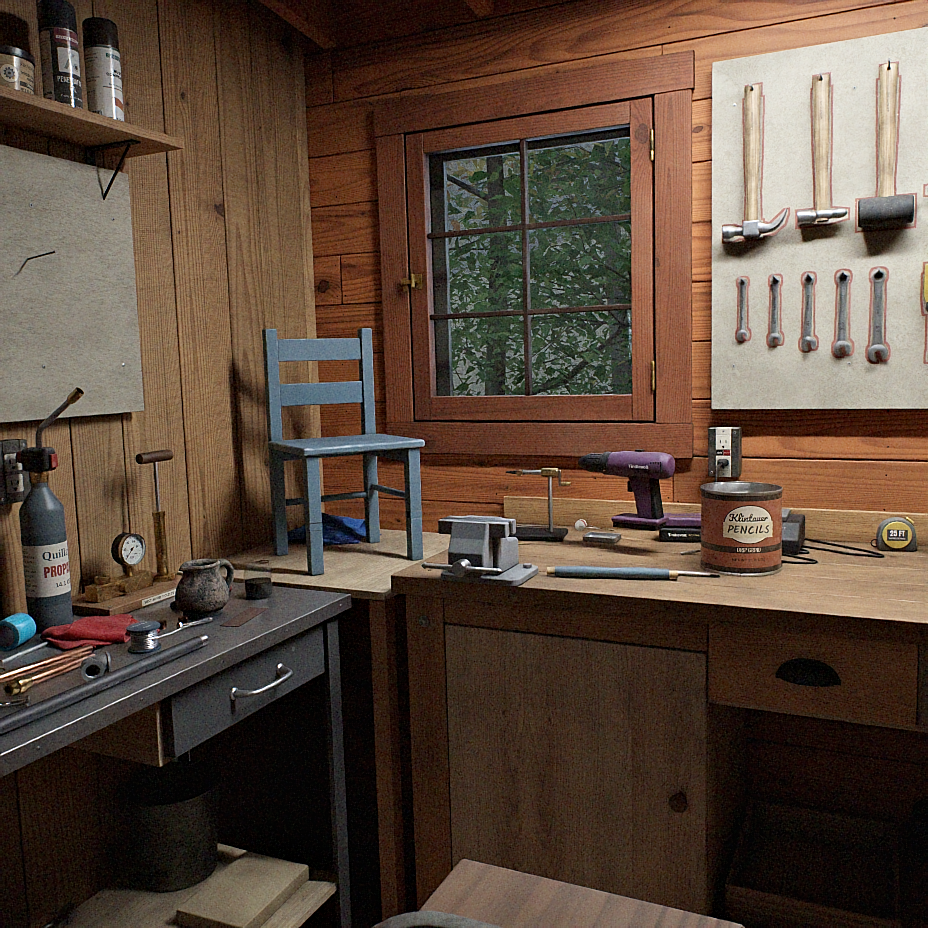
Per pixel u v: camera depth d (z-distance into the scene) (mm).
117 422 1879
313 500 1948
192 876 1823
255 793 2327
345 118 2420
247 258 2252
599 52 2109
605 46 2101
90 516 1820
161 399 1993
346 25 2387
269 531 2357
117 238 1827
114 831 1895
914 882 1771
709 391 2088
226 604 1747
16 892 1681
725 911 1672
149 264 1952
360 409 2504
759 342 1996
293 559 2138
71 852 1795
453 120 2266
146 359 1950
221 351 2171
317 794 2588
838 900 1710
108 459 1859
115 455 1876
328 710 1828
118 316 1834
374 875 2293
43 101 1512
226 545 2203
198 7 2074
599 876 1698
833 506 2000
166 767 1952
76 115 1574
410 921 374
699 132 2032
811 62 1888
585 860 1707
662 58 2030
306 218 2478
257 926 1681
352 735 2644
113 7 1846
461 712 1788
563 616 1672
